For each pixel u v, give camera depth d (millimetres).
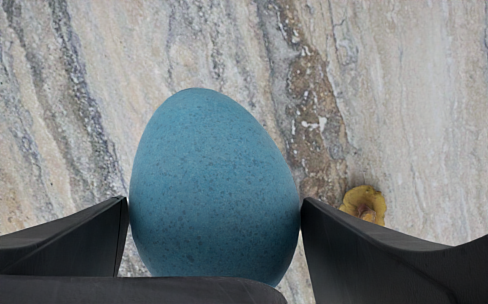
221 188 125
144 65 415
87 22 401
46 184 434
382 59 435
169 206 126
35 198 437
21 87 409
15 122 417
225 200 125
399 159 463
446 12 429
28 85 409
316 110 441
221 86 427
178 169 128
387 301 82
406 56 436
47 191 436
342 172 461
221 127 134
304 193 463
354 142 454
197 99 141
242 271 128
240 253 126
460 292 60
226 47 418
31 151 425
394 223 481
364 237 94
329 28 422
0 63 402
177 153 130
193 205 124
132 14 403
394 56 435
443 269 64
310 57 428
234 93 429
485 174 477
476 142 467
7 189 432
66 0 394
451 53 440
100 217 115
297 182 459
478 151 470
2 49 399
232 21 412
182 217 125
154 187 130
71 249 95
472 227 492
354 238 99
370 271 90
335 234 113
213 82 425
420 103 450
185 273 128
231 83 427
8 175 429
